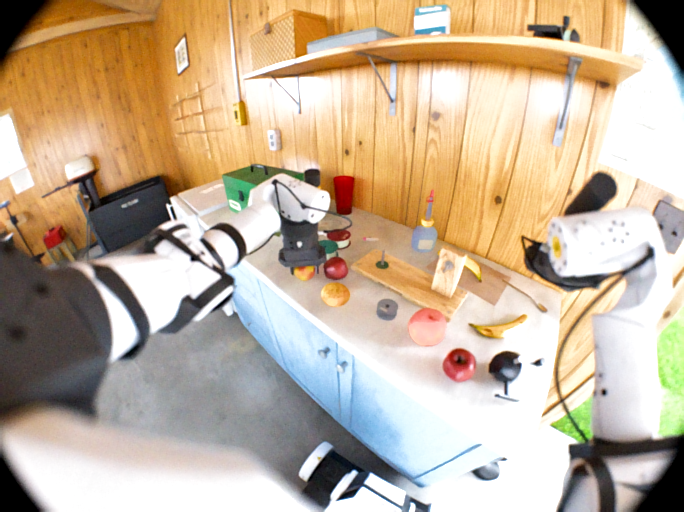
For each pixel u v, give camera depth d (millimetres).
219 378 1294
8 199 1591
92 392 80
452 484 796
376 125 831
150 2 1631
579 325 576
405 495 422
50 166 1953
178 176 3526
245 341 1530
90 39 1612
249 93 1272
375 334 534
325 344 658
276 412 1145
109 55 1920
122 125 2533
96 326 117
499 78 482
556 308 546
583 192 192
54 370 56
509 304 579
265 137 1358
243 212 391
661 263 122
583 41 287
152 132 2913
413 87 665
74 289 108
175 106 2253
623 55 170
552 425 906
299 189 447
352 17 651
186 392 1195
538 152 505
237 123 1435
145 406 1077
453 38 362
